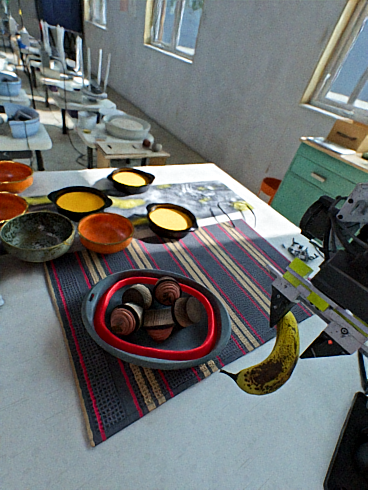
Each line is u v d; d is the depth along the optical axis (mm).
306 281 400
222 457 405
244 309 641
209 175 1251
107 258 679
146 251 731
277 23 2425
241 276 734
